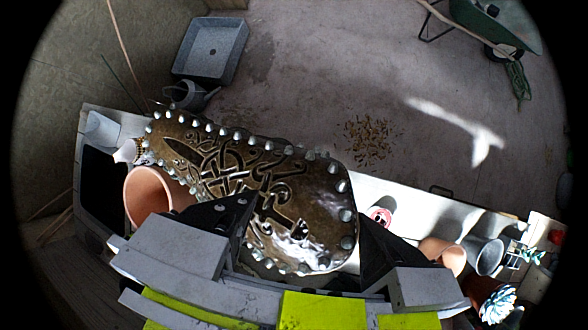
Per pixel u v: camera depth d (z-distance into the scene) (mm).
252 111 1298
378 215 390
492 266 284
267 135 1295
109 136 451
